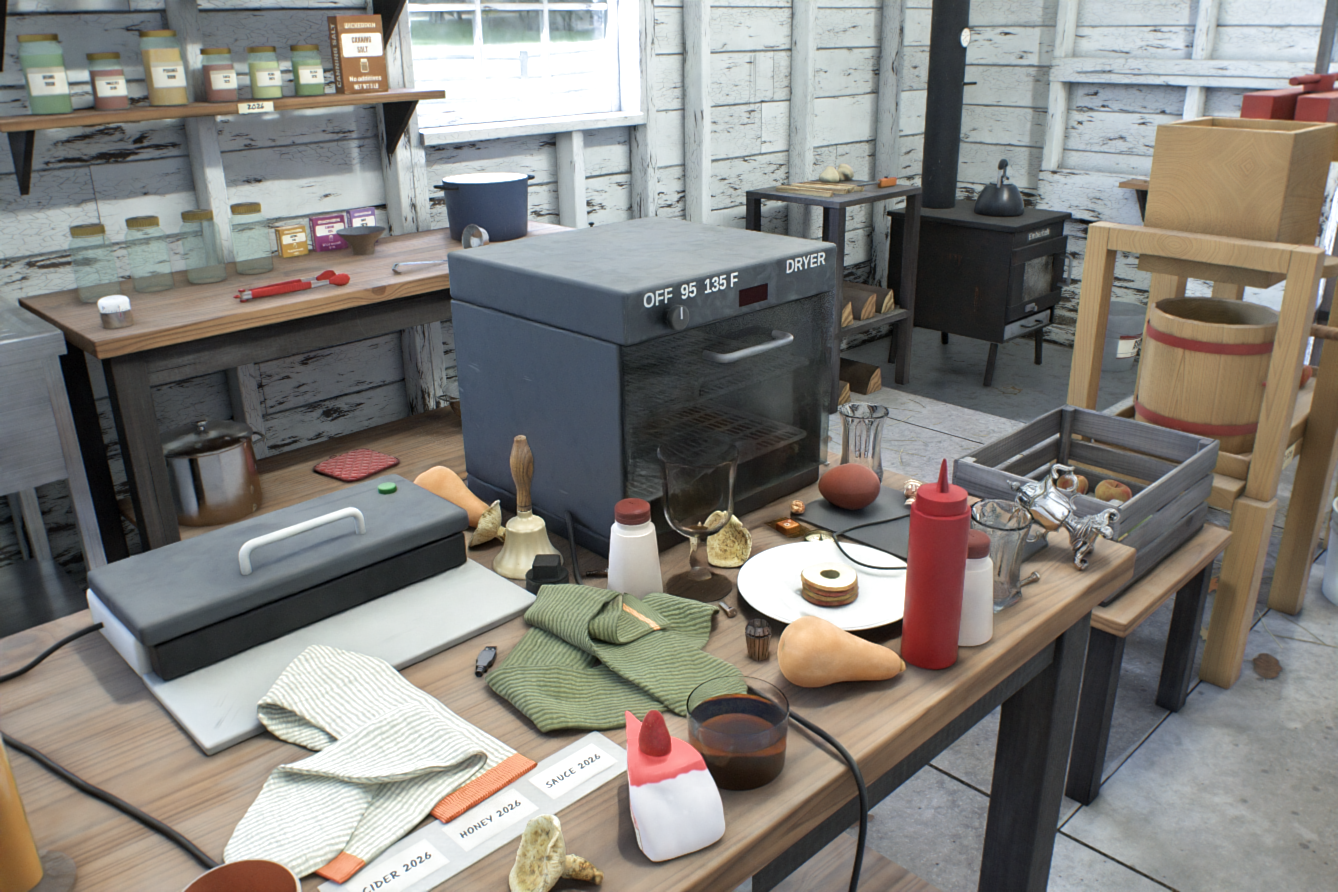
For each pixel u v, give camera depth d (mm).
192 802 868
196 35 2687
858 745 924
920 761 1085
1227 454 2346
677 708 971
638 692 997
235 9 2841
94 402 2641
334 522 1186
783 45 4339
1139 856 1937
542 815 780
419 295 2699
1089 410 2331
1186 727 2292
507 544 1229
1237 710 2344
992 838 1413
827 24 4491
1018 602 1147
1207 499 2332
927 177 4560
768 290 1261
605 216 3917
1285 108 2495
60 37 2559
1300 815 2023
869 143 4901
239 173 2954
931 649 1020
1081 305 2455
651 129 3834
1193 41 4350
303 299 2451
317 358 3265
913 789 2130
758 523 1343
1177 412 2428
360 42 2849
